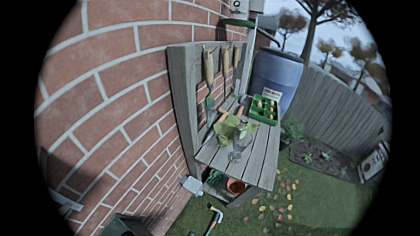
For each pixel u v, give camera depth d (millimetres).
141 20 151
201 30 333
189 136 417
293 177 1184
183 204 879
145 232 261
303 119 1618
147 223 397
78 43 69
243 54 729
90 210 125
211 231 764
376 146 685
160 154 386
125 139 231
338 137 1337
